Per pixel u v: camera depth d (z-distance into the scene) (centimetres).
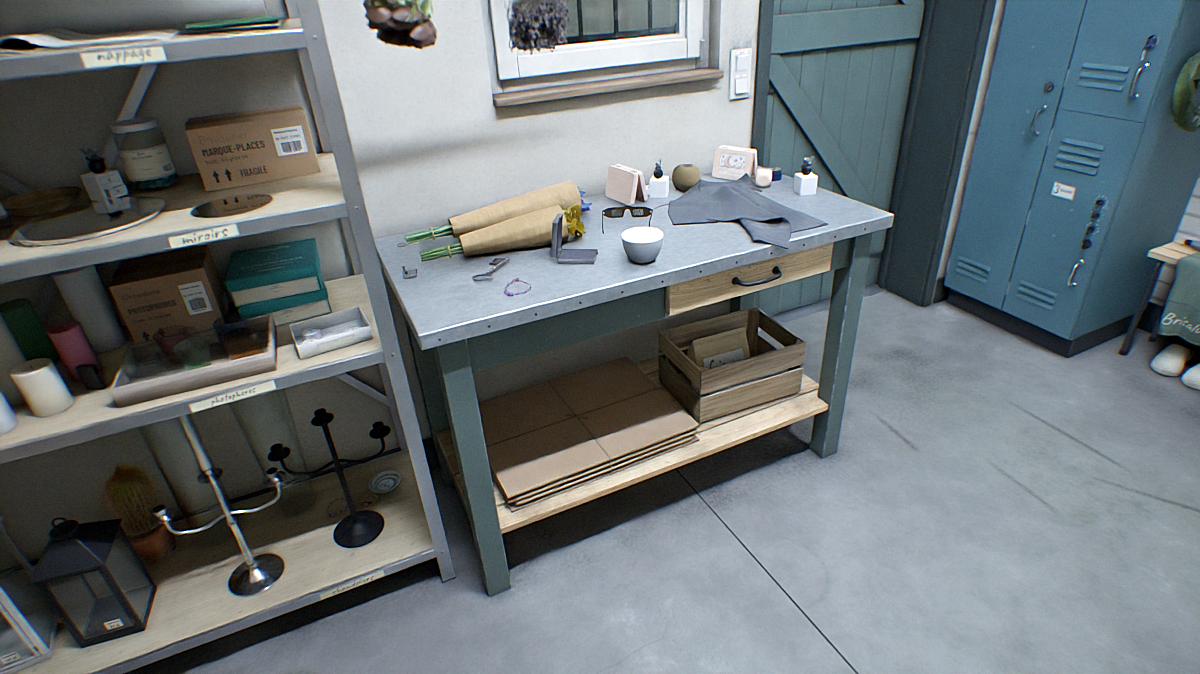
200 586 167.4
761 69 211.1
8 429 123.1
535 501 175.4
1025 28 239.8
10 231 122.0
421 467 161.3
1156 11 202.2
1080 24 223.5
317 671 159.3
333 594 166.6
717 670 154.9
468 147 181.9
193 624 157.4
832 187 286.3
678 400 212.8
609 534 194.0
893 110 282.5
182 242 117.1
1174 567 172.7
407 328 188.9
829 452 218.1
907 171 293.9
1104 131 225.0
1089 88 225.7
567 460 181.1
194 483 188.8
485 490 159.3
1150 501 193.7
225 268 167.7
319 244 175.5
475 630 167.6
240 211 123.3
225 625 156.9
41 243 112.6
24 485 168.3
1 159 138.1
